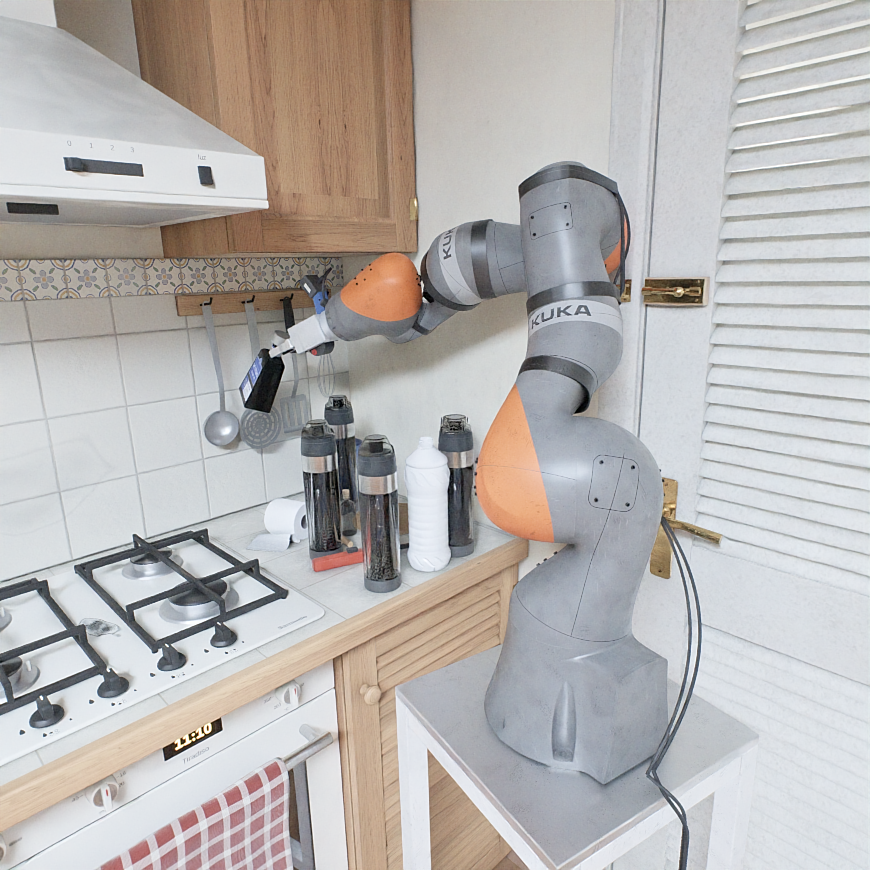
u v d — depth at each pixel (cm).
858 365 88.2
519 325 127.5
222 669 93.4
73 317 123.4
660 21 96.9
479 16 120.0
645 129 100.8
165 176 86.5
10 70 82.3
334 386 169.5
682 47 95.6
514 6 114.3
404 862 108.8
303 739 109.1
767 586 102.3
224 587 110.7
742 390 100.9
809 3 83.7
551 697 83.6
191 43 108.7
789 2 85.9
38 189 76.6
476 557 127.1
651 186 102.9
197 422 144.5
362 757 114.3
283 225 118.3
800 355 93.8
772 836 111.8
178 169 87.5
